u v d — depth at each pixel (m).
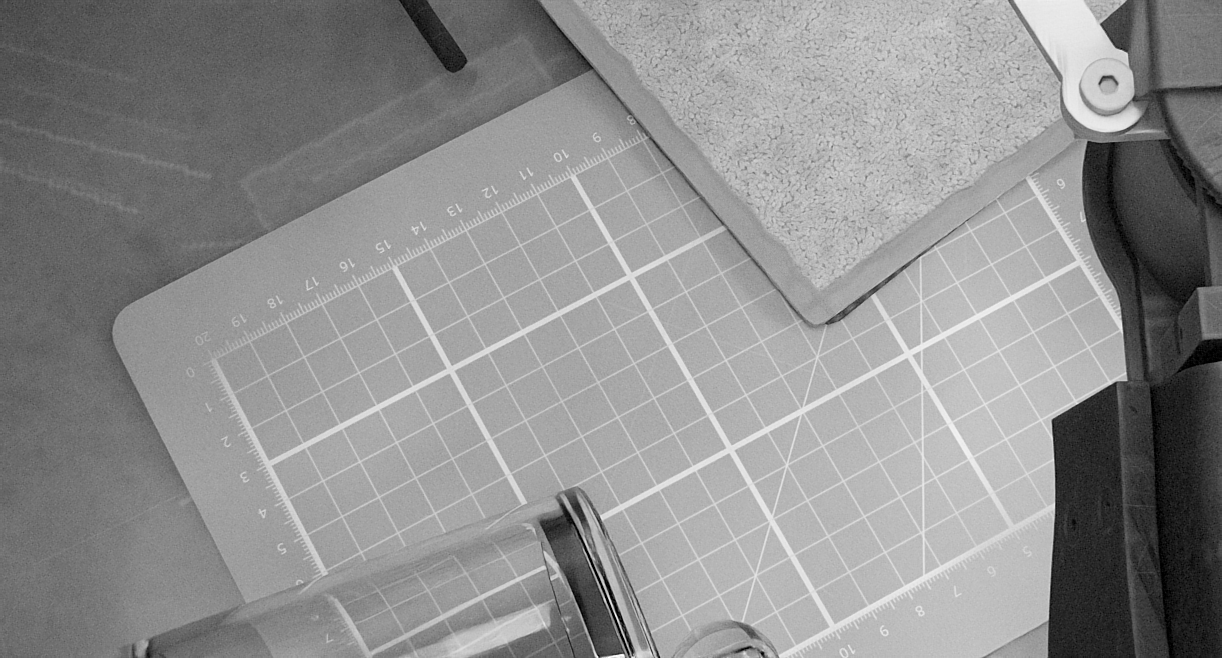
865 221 0.646
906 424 0.636
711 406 0.637
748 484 0.631
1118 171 0.424
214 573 0.627
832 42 0.660
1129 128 0.380
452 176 0.654
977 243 0.650
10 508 0.632
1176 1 0.362
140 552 0.629
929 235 0.645
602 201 0.653
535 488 0.631
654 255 0.648
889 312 0.644
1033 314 0.644
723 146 0.652
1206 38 0.361
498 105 0.663
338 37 0.669
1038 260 0.648
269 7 0.671
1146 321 0.426
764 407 0.637
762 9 0.662
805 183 0.649
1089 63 0.381
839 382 0.639
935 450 0.634
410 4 0.657
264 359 0.640
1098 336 0.642
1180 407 0.363
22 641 0.622
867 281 0.641
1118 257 0.433
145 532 0.630
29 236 0.653
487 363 0.640
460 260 0.648
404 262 0.648
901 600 0.623
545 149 0.657
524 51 0.668
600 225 0.651
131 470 0.635
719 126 0.653
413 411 0.636
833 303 0.639
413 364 0.640
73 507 0.632
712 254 0.648
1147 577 0.368
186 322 0.643
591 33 0.662
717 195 0.648
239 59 0.667
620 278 0.647
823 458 0.633
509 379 0.639
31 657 0.621
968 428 0.635
